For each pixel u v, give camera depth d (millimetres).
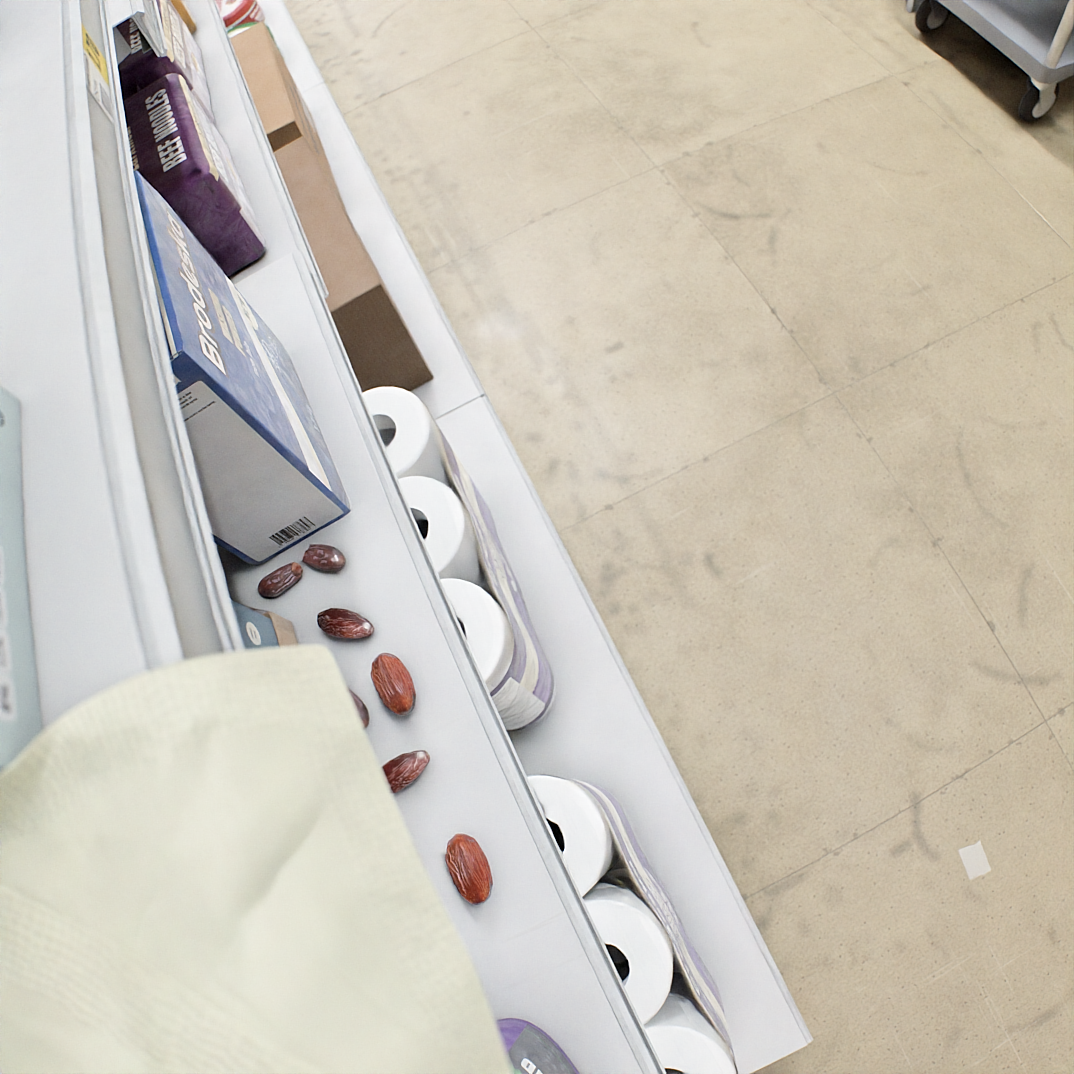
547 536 975
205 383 395
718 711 1032
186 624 184
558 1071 399
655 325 1249
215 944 136
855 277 1219
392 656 528
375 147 1521
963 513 1059
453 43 1609
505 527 989
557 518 1165
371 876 163
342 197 1248
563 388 1238
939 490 1077
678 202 1331
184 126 660
